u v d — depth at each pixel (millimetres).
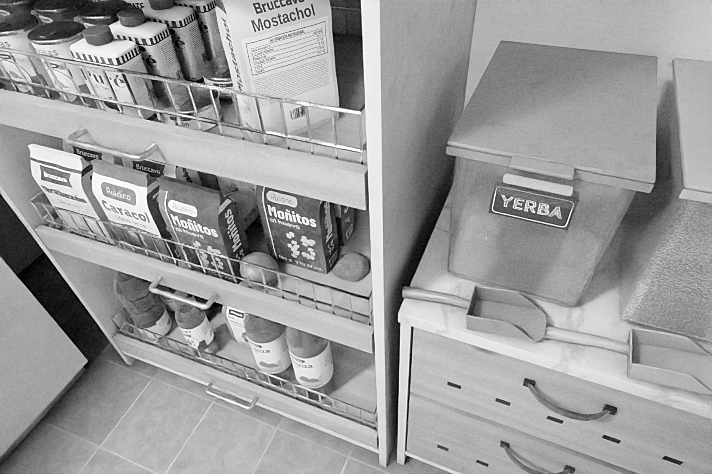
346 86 782
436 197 925
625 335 684
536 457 890
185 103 687
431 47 619
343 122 704
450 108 840
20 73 712
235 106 593
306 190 615
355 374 1221
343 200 601
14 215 1620
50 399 1239
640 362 648
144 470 1190
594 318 706
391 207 624
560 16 799
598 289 743
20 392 1155
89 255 999
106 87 687
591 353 666
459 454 1008
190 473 1179
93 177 895
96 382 1367
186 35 750
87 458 1218
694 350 640
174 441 1236
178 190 833
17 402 1154
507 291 699
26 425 1193
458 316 719
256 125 641
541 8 802
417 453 1088
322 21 607
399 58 507
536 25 821
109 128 686
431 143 762
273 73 610
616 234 825
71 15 782
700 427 661
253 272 878
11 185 957
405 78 544
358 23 925
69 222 1022
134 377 1372
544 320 683
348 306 876
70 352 1259
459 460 1027
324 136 680
